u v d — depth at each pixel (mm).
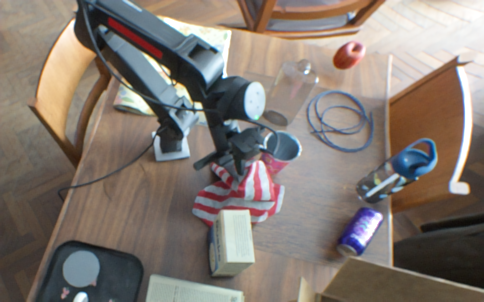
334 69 928
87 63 987
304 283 447
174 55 528
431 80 832
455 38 1947
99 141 837
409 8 2050
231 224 595
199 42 539
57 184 1628
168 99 679
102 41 629
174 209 768
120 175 801
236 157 679
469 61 797
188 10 2088
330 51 954
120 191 786
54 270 713
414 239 1127
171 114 677
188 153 812
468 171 1650
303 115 866
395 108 898
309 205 771
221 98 556
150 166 811
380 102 884
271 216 761
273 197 692
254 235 744
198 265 719
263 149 536
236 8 2097
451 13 2007
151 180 796
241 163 669
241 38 971
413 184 769
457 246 939
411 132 840
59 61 866
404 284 450
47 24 2044
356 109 875
